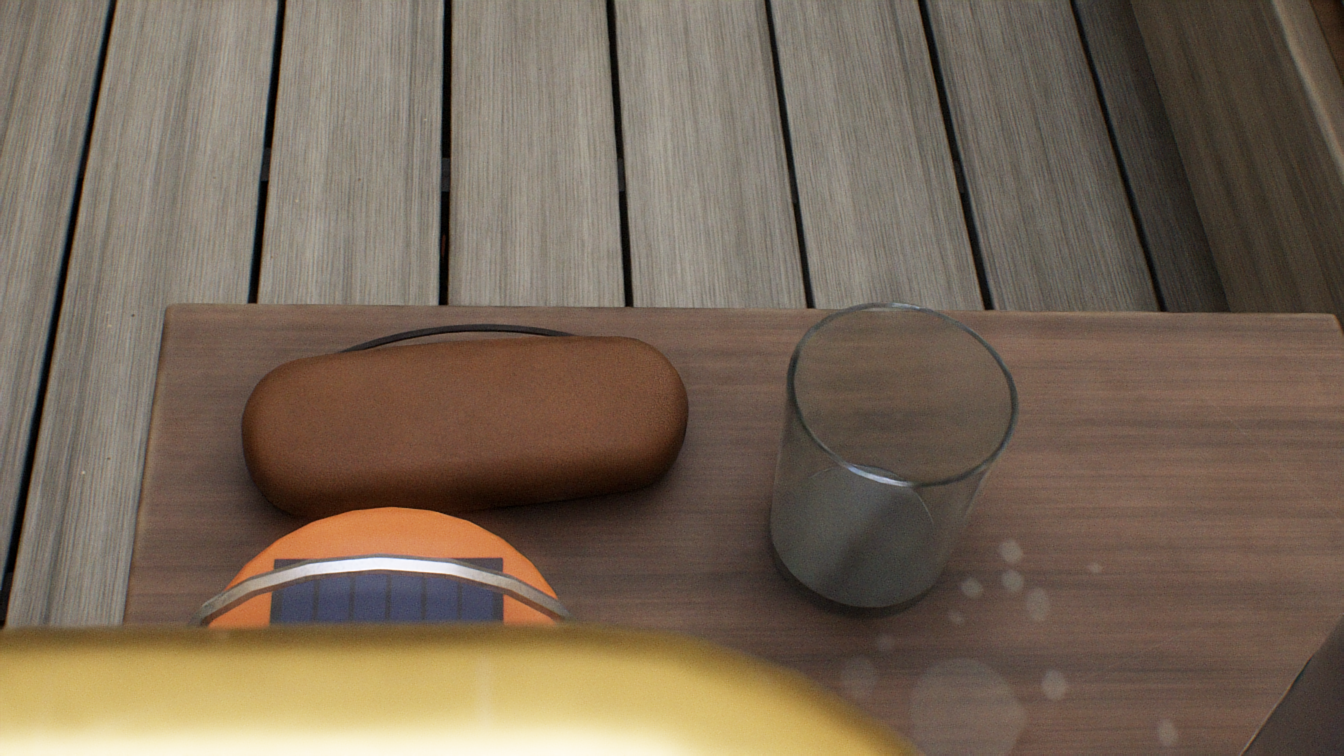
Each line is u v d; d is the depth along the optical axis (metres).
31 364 1.385
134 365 1.393
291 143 1.549
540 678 0.079
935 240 1.545
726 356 0.726
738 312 0.741
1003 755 0.629
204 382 0.696
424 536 0.484
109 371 1.387
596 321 0.731
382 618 0.468
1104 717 0.642
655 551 0.668
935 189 1.582
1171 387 0.737
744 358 0.726
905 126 1.627
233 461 0.676
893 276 1.516
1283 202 1.207
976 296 1.511
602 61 1.644
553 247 1.503
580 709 0.078
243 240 1.478
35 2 1.627
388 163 1.544
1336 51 1.217
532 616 0.472
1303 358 0.752
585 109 1.605
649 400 0.665
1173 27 1.398
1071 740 0.635
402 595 0.472
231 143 1.543
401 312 0.726
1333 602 0.680
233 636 0.080
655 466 0.664
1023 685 0.647
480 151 1.563
